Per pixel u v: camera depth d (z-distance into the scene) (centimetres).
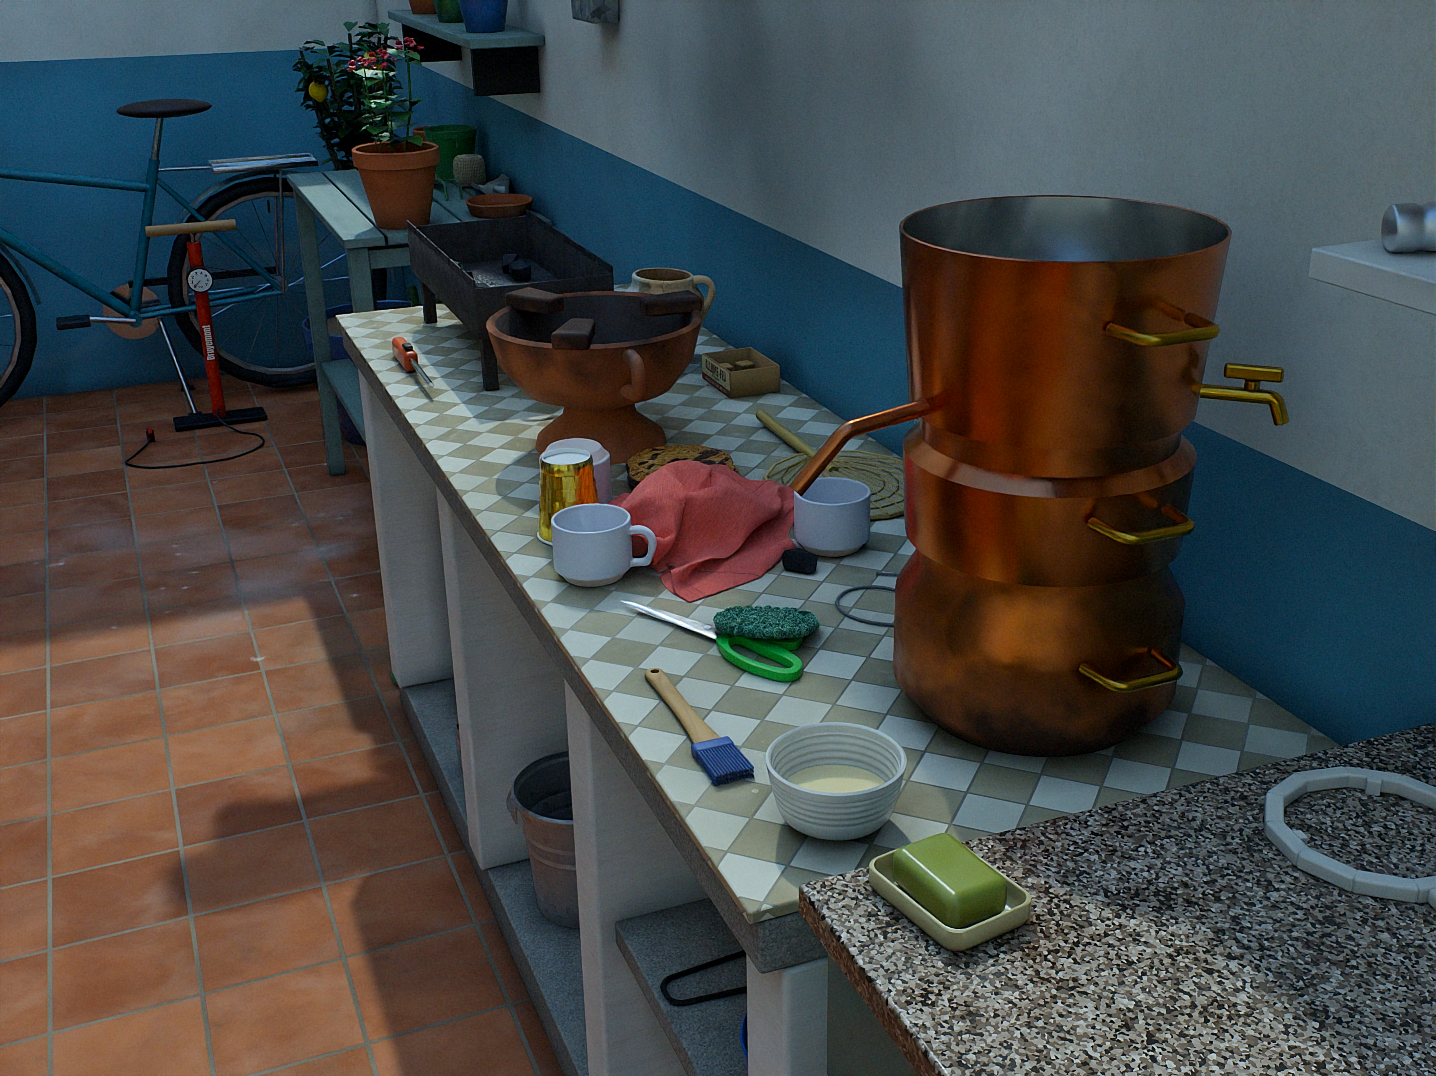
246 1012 222.4
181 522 393.8
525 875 239.5
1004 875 102.6
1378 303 122.6
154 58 471.9
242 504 404.6
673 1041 157.8
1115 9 147.1
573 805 174.0
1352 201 123.4
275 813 269.6
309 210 396.3
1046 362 117.5
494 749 233.8
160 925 241.3
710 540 173.2
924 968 96.8
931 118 181.9
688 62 250.5
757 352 234.2
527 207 342.8
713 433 212.3
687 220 262.5
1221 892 103.6
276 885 250.2
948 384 123.1
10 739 294.9
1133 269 114.2
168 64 473.9
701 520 172.3
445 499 218.1
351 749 289.0
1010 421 120.7
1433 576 121.8
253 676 316.4
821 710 141.1
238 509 401.4
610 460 201.5
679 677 147.3
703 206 254.5
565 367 191.8
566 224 330.8
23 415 475.5
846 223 206.8
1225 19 133.6
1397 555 124.9
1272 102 129.9
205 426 461.6
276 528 389.1
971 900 98.7
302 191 373.4
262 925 240.7
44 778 281.7
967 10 171.0
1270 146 130.9
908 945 98.9
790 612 157.6
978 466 124.8
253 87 485.0
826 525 170.4
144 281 471.8
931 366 124.3
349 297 518.6
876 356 204.8
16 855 259.6
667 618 157.7
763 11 220.7
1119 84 148.3
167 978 229.7
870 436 210.3
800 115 214.7
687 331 196.6
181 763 285.6
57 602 350.9
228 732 295.7
